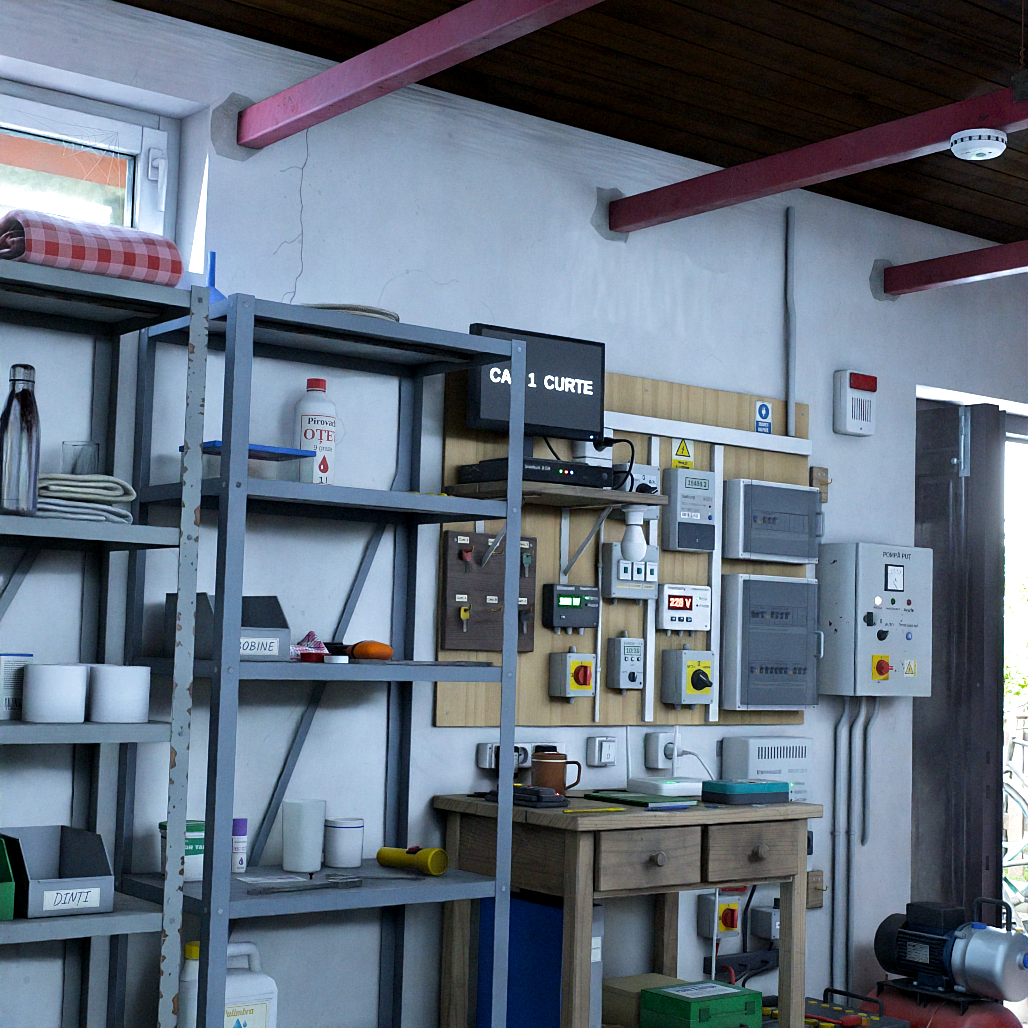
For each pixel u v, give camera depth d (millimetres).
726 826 3606
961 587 4739
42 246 2802
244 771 3463
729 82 3998
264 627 3255
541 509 3954
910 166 4540
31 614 3201
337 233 3657
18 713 2935
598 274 4111
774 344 4479
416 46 2998
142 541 2910
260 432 3520
